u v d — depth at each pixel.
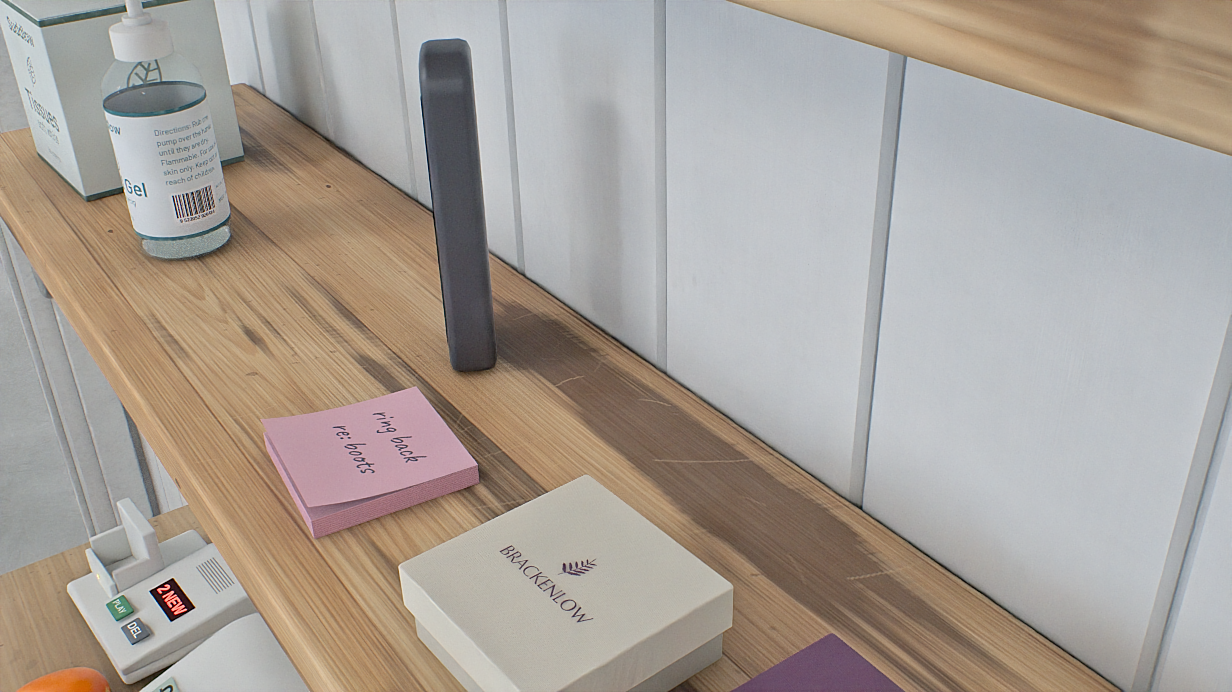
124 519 1.066
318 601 0.476
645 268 0.608
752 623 0.459
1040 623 0.455
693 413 0.584
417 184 0.815
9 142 0.933
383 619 0.467
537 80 0.639
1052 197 0.390
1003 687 0.429
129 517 1.050
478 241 0.581
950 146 0.419
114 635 0.993
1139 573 0.409
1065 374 0.408
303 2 0.884
